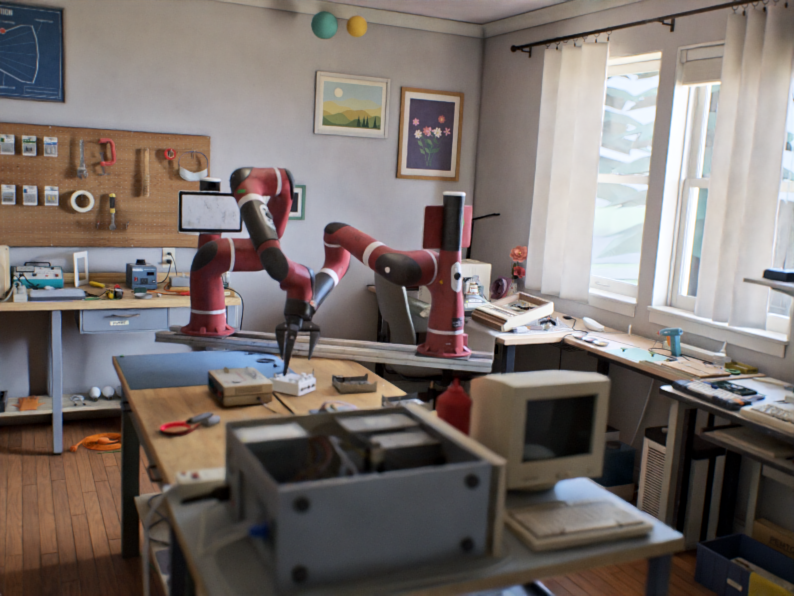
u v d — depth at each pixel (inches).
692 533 127.80
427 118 200.23
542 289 174.93
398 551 53.62
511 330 151.30
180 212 119.50
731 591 113.09
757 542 119.88
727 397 108.28
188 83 174.57
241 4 176.64
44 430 167.85
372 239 118.63
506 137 195.21
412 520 53.70
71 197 167.24
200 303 122.07
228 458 61.32
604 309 163.54
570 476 68.04
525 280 183.52
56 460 151.90
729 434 108.08
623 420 158.96
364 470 61.96
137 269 165.07
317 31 173.66
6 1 156.78
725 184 131.96
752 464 130.98
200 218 121.00
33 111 162.52
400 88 196.13
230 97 178.92
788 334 124.42
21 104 161.39
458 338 117.68
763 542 121.31
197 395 97.03
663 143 147.77
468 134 206.33
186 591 70.63
